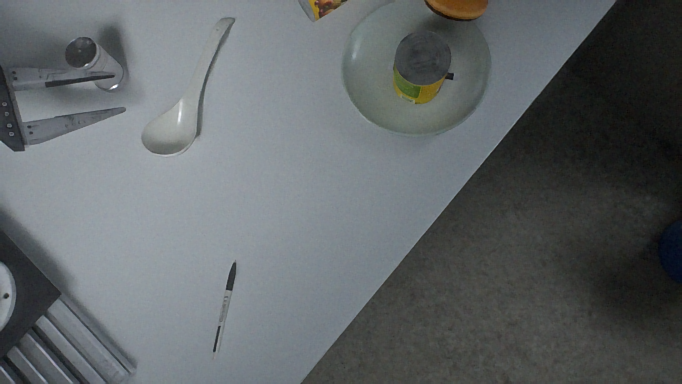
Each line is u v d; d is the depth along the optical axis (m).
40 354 0.675
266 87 0.783
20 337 0.679
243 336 0.698
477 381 1.461
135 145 0.778
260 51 0.798
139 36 0.822
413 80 0.650
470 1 0.723
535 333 1.478
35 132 0.639
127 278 0.730
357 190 0.733
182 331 0.707
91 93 0.805
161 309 0.716
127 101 0.796
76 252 0.746
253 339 0.696
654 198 1.540
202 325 0.706
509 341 1.479
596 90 1.495
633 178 1.559
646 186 1.550
